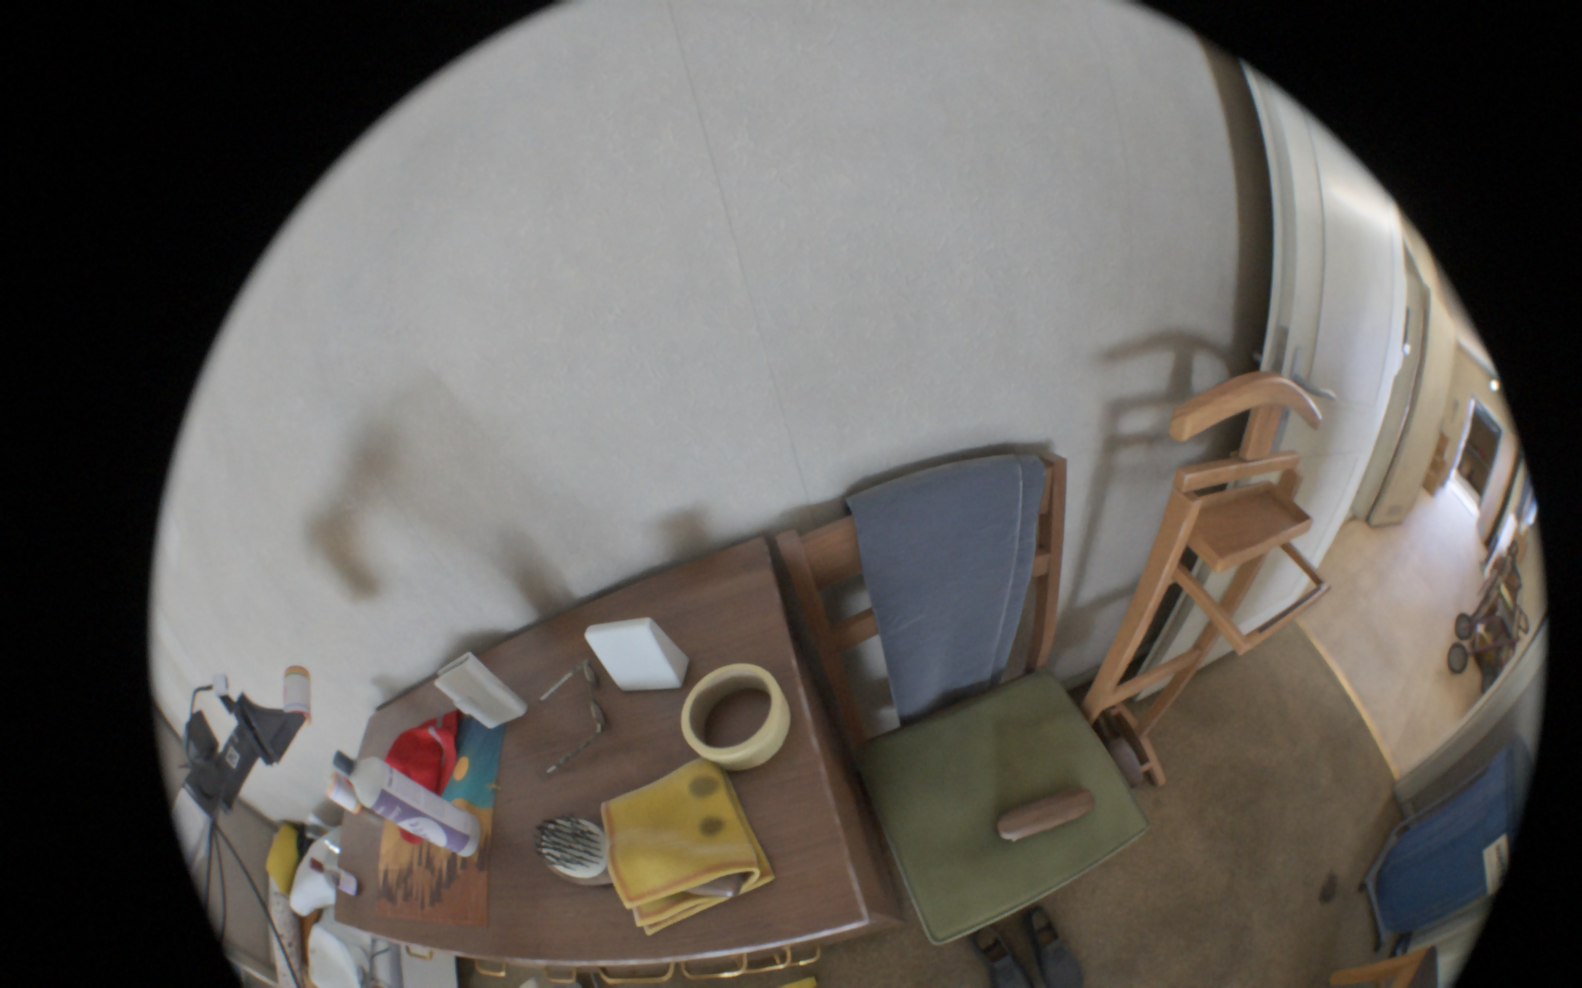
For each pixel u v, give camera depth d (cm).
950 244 33.7
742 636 44.3
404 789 24.4
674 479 47.8
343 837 32.6
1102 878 87.8
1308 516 37.8
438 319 21.9
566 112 10.6
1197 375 51.1
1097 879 88.1
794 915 26.5
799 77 15.1
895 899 84.0
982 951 81.7
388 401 24.4
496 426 34.3
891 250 33.6
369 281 12.2
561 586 52.8
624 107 13.1
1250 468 36.5
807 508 56.4
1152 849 88.3
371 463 27.8
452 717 43.9
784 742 35.8
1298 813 75.9
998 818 60.8
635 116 14.6
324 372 15.2
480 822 33.9
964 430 53.2
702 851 28.5
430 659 51.8
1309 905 56.5
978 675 80.3
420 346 22.7
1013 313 41.3
